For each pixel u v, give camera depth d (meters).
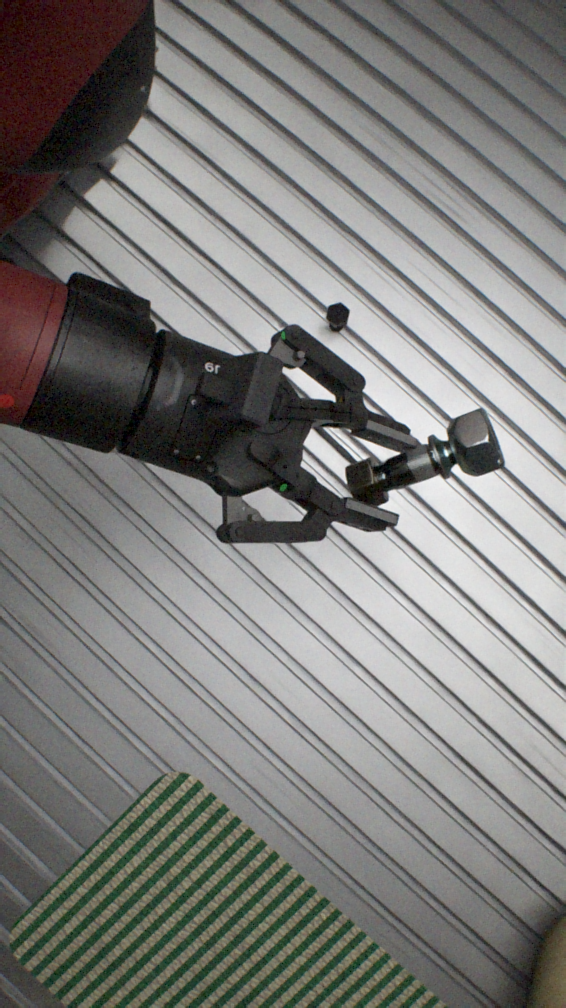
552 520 0.933
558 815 0.900
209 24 0.968
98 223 0.964
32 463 0.934
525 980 0.899
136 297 0.606
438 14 0.964
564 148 0.963
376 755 0.907
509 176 0.949
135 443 0.570
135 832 0.903
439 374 0.934
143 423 0.560
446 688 0.913
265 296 0.943
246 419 0.517
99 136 0.586
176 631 0.919
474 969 0.889
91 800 0.908
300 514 0.926
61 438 0.570
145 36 0.545
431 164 0.963
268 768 0.908
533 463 0.926
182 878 0.899
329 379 0.641
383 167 0.959
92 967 0.893
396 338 0.937
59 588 0.924
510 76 0.957
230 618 0.919
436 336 0.937
